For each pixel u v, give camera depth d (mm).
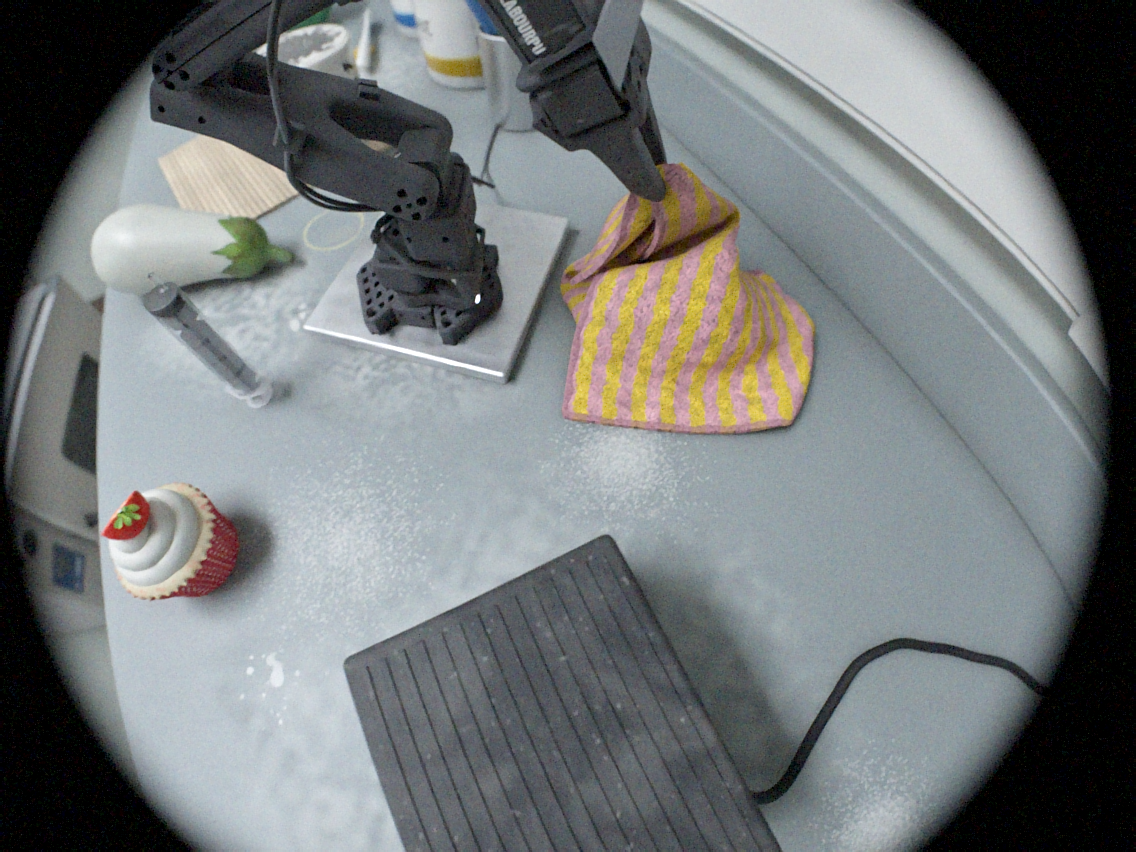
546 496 298
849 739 231
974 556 271
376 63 561
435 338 339
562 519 291
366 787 228
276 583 277
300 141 193
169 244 339
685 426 312
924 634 253
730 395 322
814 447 308
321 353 352
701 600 268
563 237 387
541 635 179
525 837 148
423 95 516
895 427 313
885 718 234
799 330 331
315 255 400
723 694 245
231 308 377
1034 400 246
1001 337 255
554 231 385
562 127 198
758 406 314
